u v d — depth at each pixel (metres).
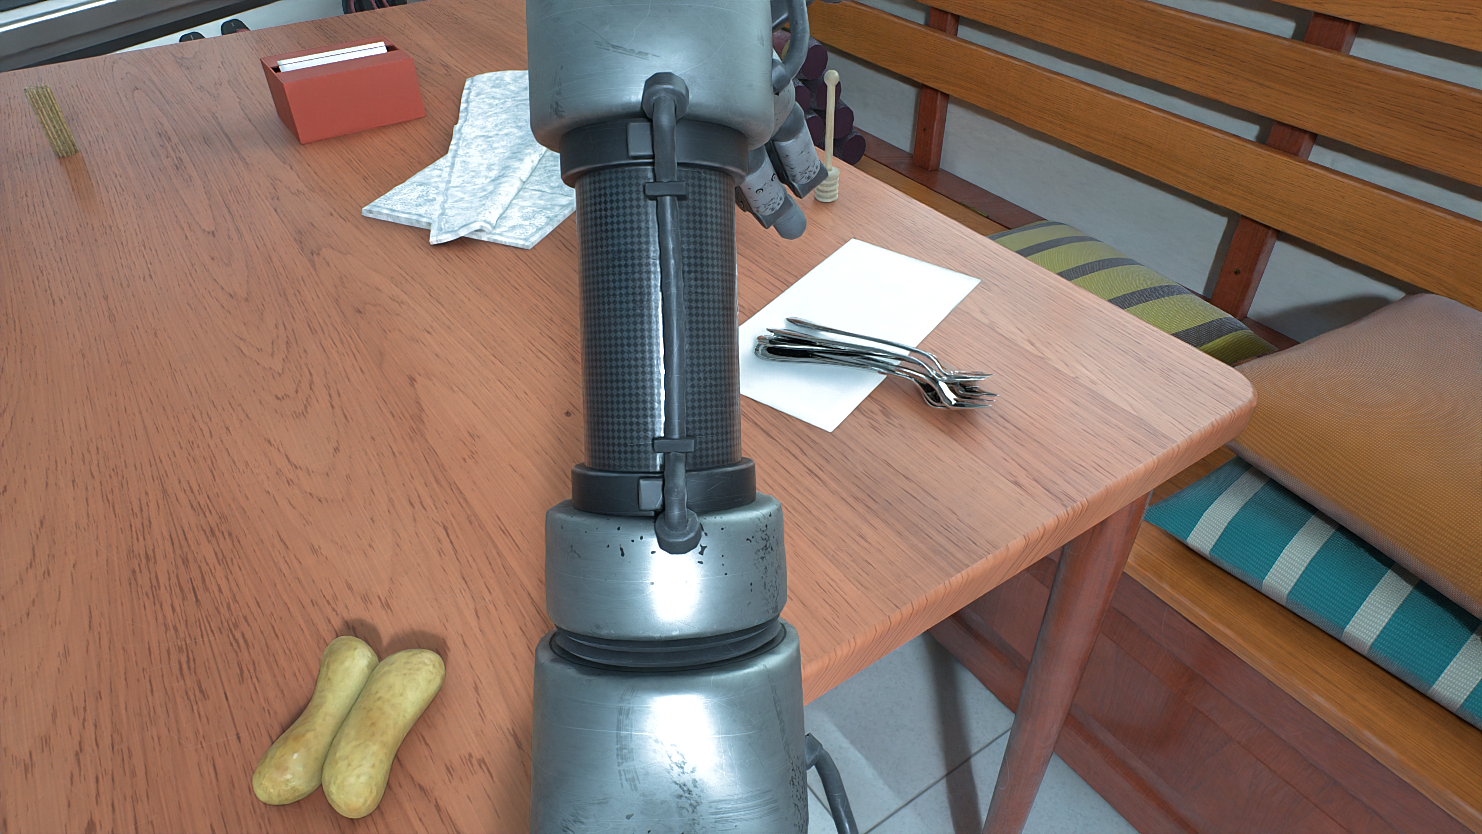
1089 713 1.071
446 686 0.432
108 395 0.607
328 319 0.676
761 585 0.279
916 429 0.575
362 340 0.654
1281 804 0.884
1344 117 1.024
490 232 0.758
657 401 0.275
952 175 1.604
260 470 0.549
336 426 0.580
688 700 0.258
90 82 1.066
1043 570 1.054
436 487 0.537
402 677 0.404
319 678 0.409
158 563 0.492
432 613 0.465
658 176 0.264
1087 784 1.194
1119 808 1.086
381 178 0.862
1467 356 0.818
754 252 0.749
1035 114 1.364
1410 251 1.017
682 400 0.270
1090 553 0.694
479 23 1.234
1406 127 0.978
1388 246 1.034
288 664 0.442
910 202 0.817
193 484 0.540
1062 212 1.449
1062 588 0.734
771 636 0.290
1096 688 1.045
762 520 0.280
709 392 0.280
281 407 0.596
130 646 0.451
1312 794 0.852
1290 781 0.867
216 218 0.801
